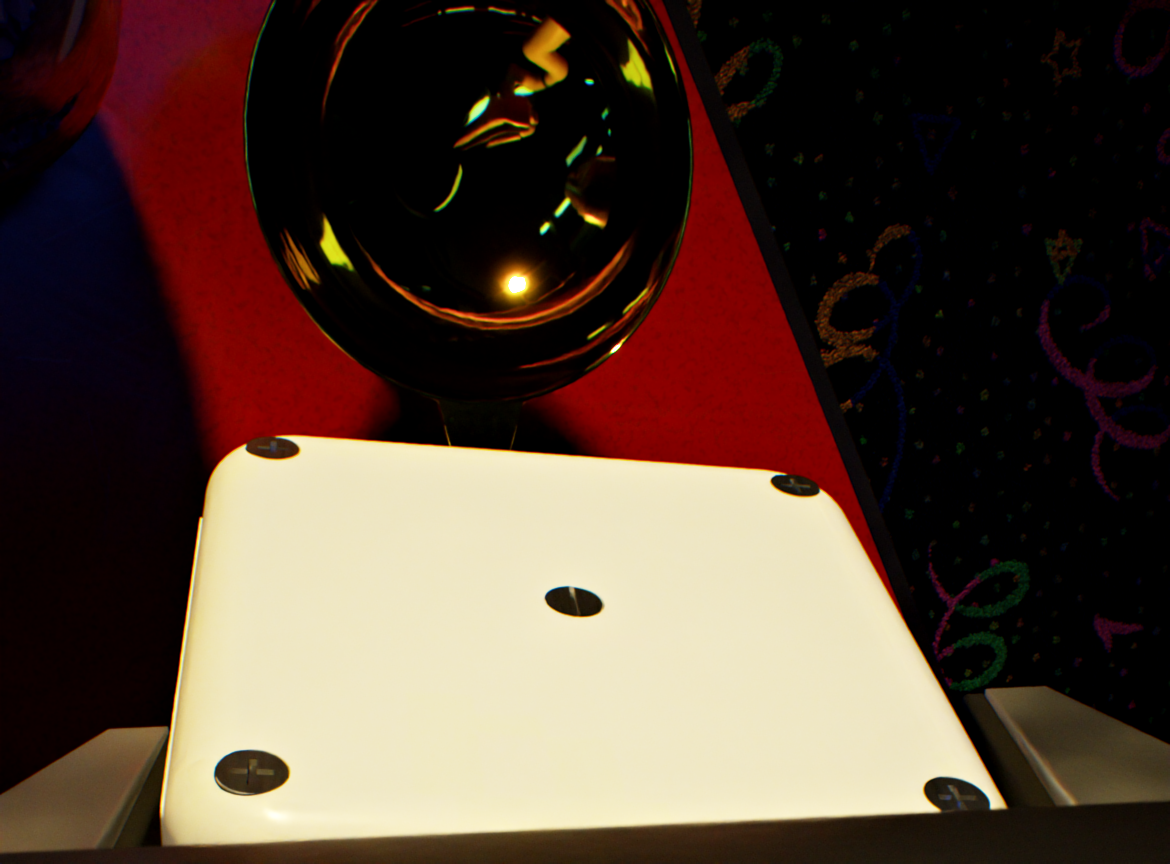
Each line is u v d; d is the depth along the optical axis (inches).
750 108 44.74
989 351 50.67
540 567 5.19
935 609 52.96
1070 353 52.02
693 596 5.17
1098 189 50.49
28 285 12.41
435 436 14.18
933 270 48.87
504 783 4.20
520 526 5.41
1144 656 57.60
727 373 15.20
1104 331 52.32
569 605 5.02
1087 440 53.43
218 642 4.60
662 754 4.41
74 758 4.93
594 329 12.16
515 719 4.46
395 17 11.42
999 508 52.77
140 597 13.52
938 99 47.13
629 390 14.82
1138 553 55.95
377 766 4.19
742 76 44.35
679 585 5.22
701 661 4.85
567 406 14.61
